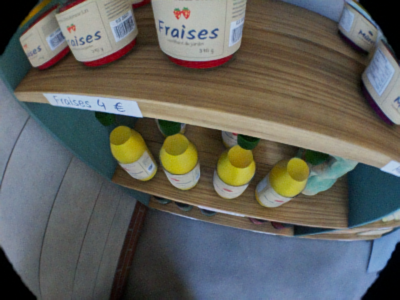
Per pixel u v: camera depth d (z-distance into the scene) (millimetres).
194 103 133
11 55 131
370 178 380
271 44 172
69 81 156
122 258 796
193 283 878
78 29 111
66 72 164
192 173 403
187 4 92
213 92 138
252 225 842
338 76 151
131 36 150
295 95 136
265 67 152
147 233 1013
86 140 386
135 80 148
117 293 750
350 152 124
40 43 133
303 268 873
